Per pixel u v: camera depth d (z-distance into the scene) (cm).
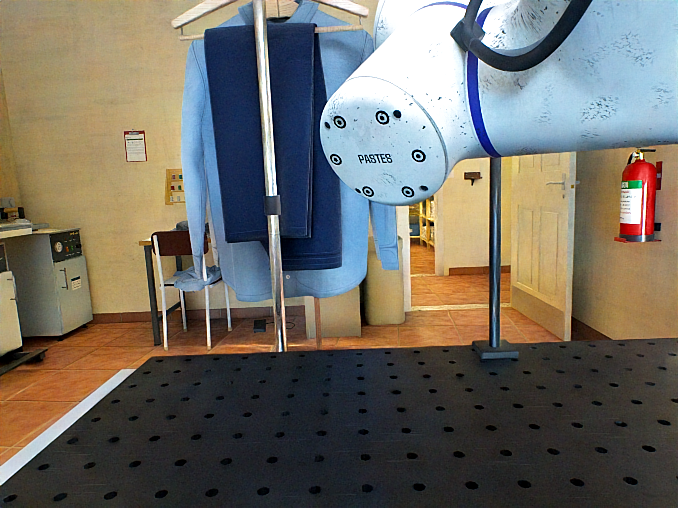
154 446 53.1
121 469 48.9
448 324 344.5
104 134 366.0
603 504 40.5
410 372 70.9
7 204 352.9
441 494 42.7
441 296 430.8
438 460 48.0
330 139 32.6
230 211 100.6
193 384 70.2
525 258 350.9
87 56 357.5
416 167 30.5
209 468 48.4
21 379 274.2
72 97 362.1
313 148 105.4
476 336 315.0
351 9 100.1
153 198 373.2
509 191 513.1
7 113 363.5
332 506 41.8
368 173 33.1
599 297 284.5
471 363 73.3
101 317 387.2
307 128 98.0
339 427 55.5
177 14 352.4
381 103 28.5
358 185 34.6
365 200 124.9
